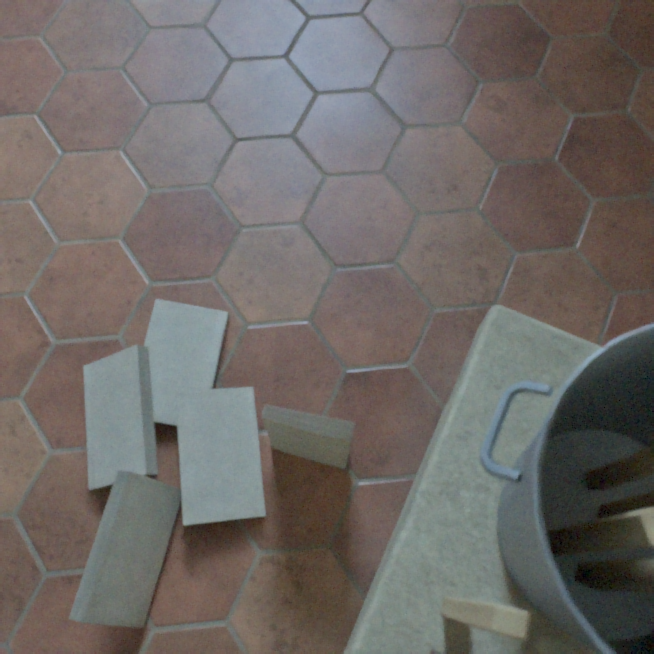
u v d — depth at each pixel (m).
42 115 1.140
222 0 1.224
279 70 1.175
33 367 0.997
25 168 1.107
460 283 1.047
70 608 0.891
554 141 1.132
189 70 1.173
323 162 1.115
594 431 0.617
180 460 0.916
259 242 1.067
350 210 1.087
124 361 0.944
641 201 1.097
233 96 1.156
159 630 0.883
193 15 1.212
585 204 1.094
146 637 0.880
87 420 0.958
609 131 1.140
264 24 1.207
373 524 0.929
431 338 1.017
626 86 1.170
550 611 0.478
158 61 1.179
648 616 0.567
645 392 0.534
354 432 0.970
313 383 0.993
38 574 0.904
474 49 1.193
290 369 1.000
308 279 1.047
